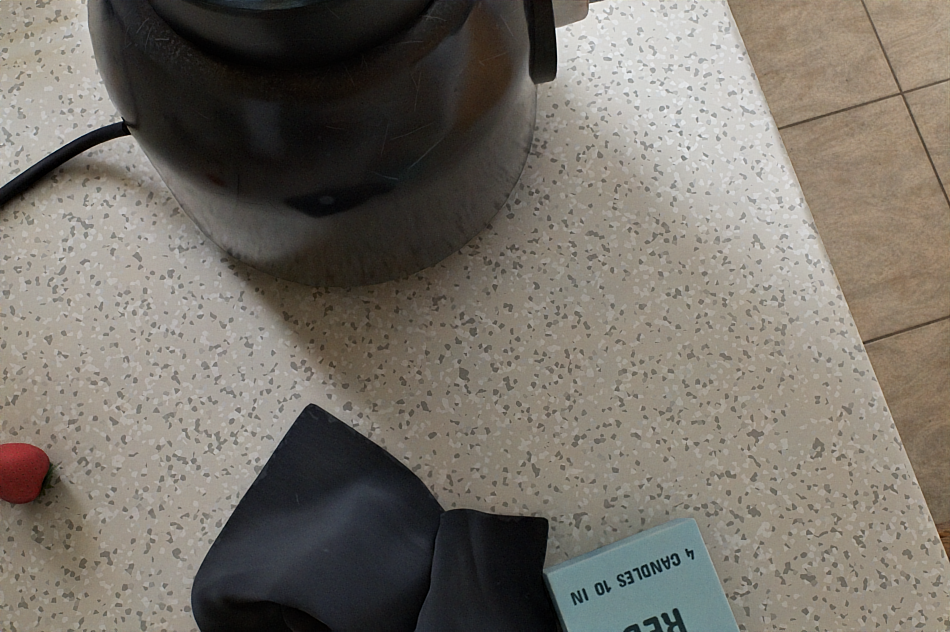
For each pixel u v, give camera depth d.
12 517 0.407
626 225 0.436
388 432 0.416
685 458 0.414
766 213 0.438
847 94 1.436
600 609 0.373
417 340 0.424
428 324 0.426
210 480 0.411
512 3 0.321
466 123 0.324
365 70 0.290
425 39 0.294
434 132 0.317
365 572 0.371
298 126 0.297
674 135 0.446
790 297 0.430
